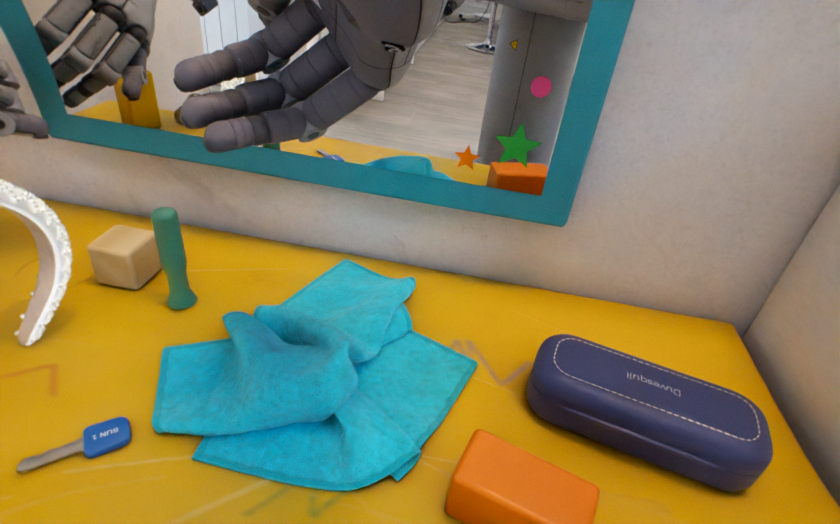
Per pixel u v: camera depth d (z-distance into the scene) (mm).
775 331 459
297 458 317
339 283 465
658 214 453
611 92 401
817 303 413
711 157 418
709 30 368
